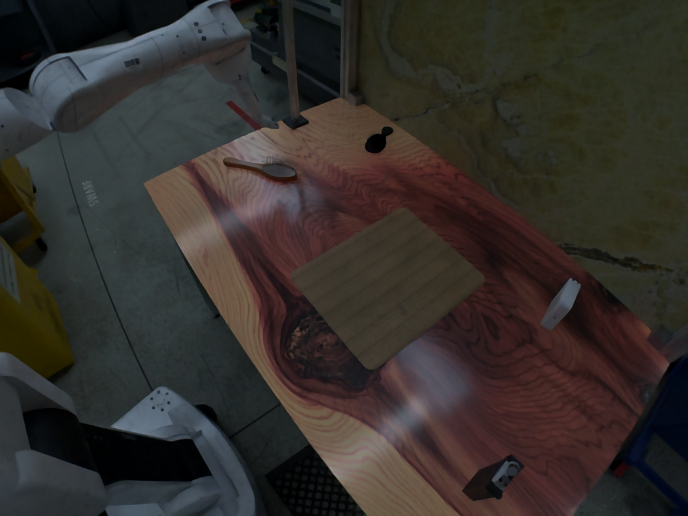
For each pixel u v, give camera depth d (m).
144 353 1.482
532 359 0.715
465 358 0.720
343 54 1.132
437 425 0.643
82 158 2.264
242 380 1.433
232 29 0.608
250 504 0.883
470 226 0.923
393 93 1.106
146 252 1.796
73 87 0.433
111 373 1.420
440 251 0.871
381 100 1.167
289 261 0.855
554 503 0.545
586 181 0.740
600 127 0.652
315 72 2.213
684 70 0.472
